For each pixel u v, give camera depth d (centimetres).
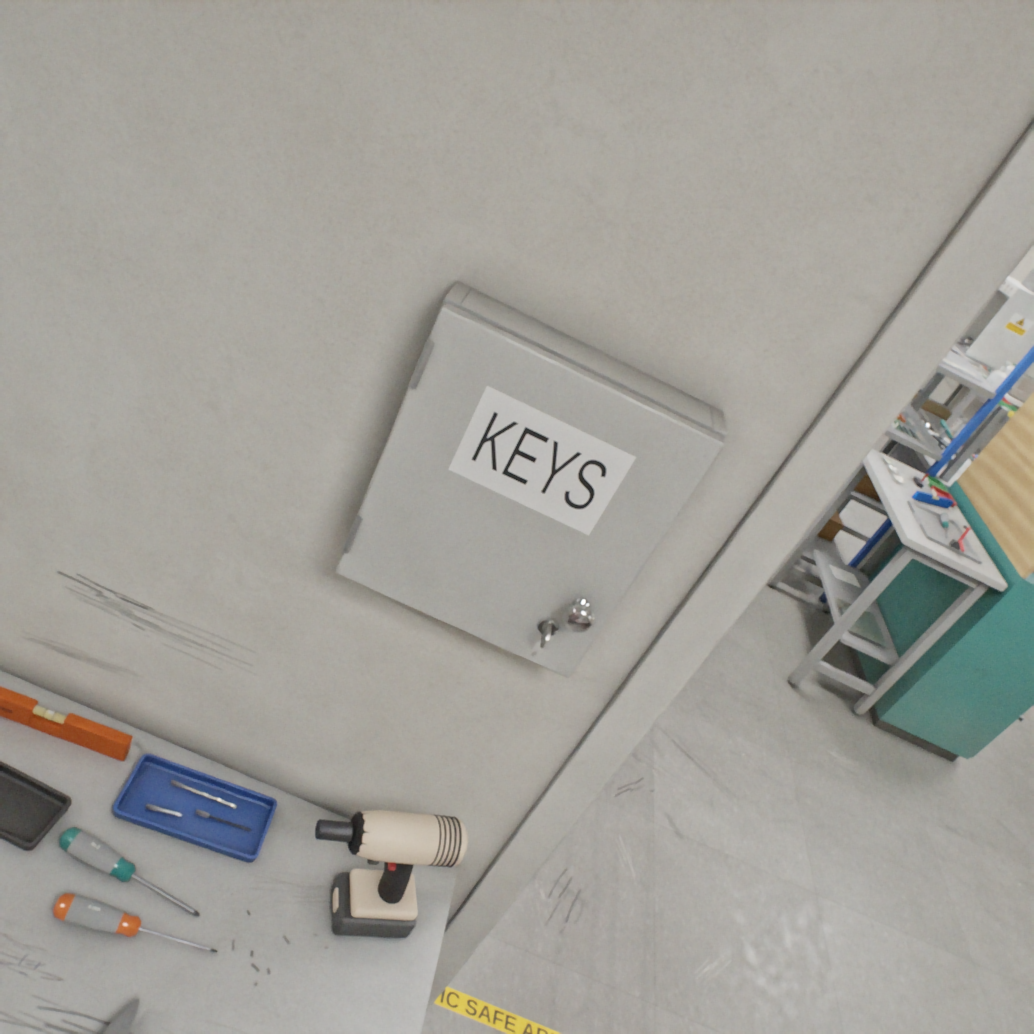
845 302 78.4
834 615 373.7
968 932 293.9
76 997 94.9
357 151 78.5
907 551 328.2
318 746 121.6
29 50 78.6
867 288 77.4
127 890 106.1
